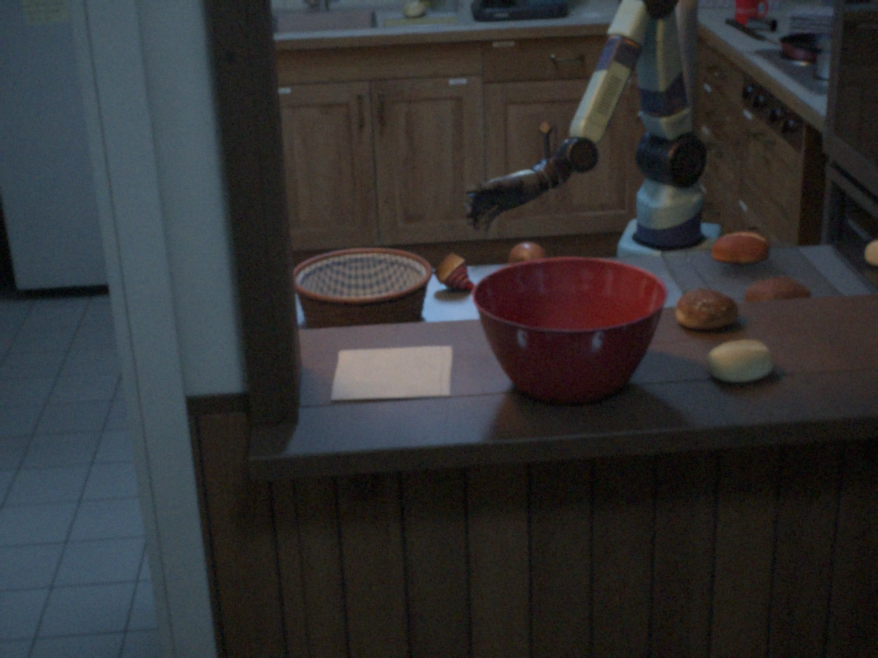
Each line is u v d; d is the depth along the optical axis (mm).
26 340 4683
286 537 2103
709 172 4838
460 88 4866
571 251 5211
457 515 2113
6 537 3515
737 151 4457
